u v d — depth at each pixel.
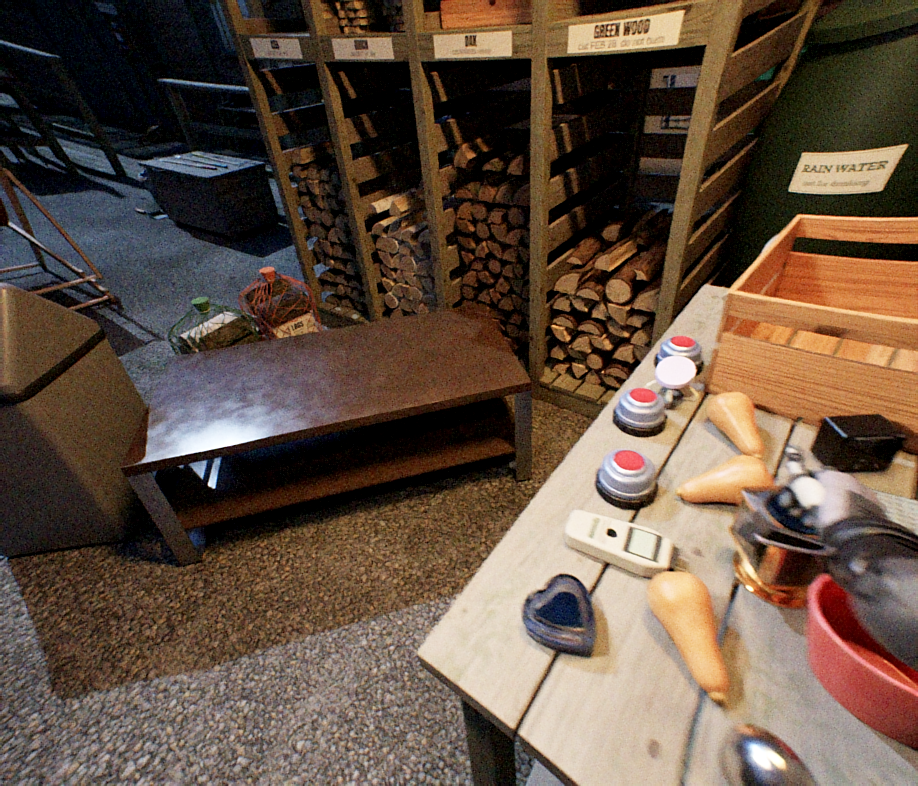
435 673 0.608
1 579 1.777
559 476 0.821
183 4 7.918
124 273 3.867
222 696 1.392
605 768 0.518
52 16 8.868
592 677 0.580
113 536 1.803
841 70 1.505
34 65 9.994
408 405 1.597
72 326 1.644
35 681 1.507
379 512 1.837
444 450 1.832
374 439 1.910
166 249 4.245
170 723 1.364
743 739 0.471
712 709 0.552
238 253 4.080
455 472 1.967
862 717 0.546
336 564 1.678
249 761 1.277
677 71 4.196
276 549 1.746
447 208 2.330
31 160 6.822
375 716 1.315
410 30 1.781
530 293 2.019
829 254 1.650
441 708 1.317
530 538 0.730
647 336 1.937
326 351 1.901
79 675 1.494
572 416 2.186
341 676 1.398
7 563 1.823
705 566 0.679
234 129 4.636
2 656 1.578
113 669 1.489
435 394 1.634
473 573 1.611
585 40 1.483
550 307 2.140
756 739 0.467
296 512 1.870
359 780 1.222
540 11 1.516
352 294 2.832
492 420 1.948
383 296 2.722
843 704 0.555
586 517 0.719
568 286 1.988
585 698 0.564
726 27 1.306
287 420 1.582
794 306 0.805
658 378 0.920
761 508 0.610
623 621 0.627
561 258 2.099
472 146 2.029
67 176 6.273
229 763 1.281
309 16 2.005
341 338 1.972
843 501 0.483
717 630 0.614
